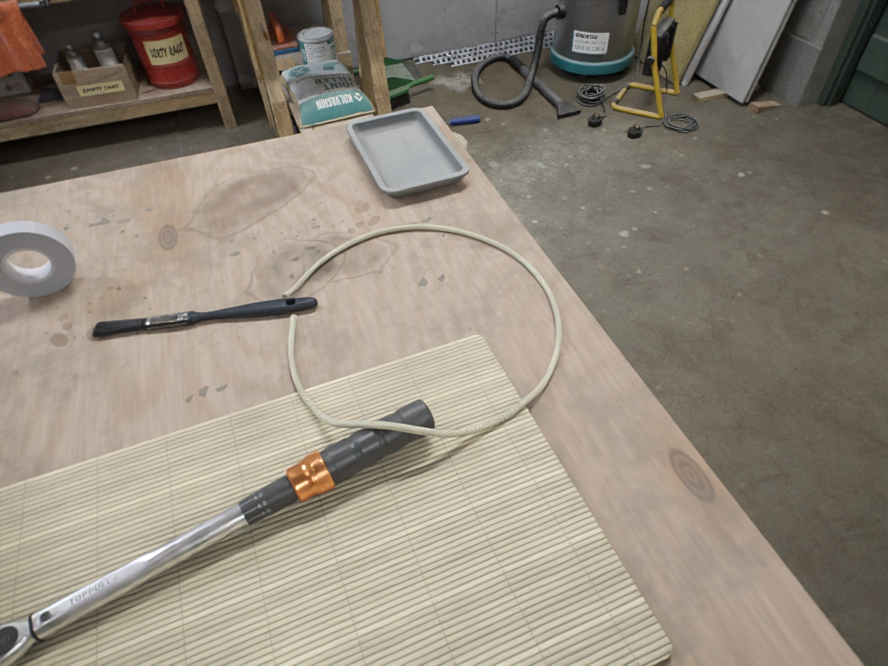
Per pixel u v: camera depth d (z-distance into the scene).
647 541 0.399
